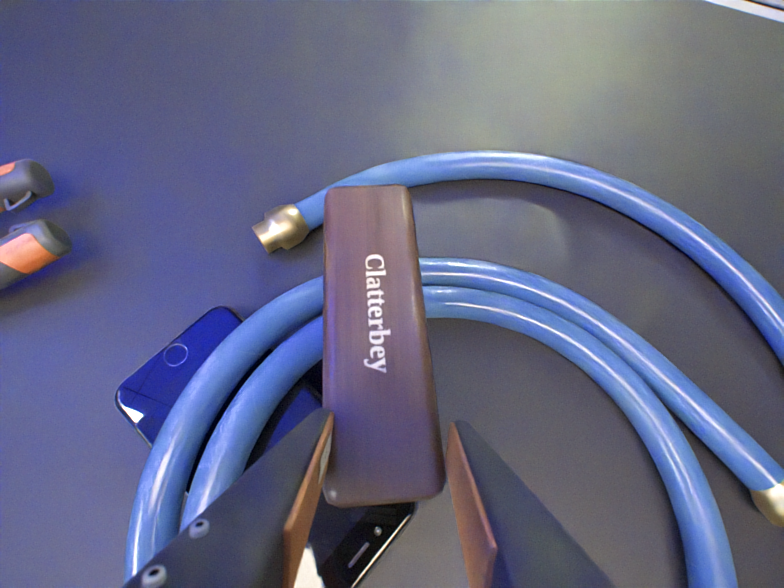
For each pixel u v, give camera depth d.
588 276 0.226
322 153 0.250
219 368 0.160
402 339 0.117
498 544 0.063
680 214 0.225
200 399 0.155
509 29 0.303
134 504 0.146
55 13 0.285
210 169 0.241
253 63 0.276
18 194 0.204
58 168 0.236
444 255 0.227
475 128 0.264
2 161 0.236
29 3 0.288
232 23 0.291
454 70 0.283
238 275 0.216
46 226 0.190
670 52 0.302
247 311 0.209
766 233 0.244
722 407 0.202
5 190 0.200
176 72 0.270
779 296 0.208
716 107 0.282
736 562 0.176
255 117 0.258
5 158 0.237
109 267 0.214
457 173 0.235
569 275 0.226
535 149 0.260
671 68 0.295
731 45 0.309
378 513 0.160
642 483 0.187
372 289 0.124
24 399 0.187
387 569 0.169
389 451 0.103
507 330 0.212
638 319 0.218
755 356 0.213
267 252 0.217
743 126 0.277
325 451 0.092
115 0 0.294
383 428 0.105
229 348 0.164
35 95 0.256
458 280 0.206
